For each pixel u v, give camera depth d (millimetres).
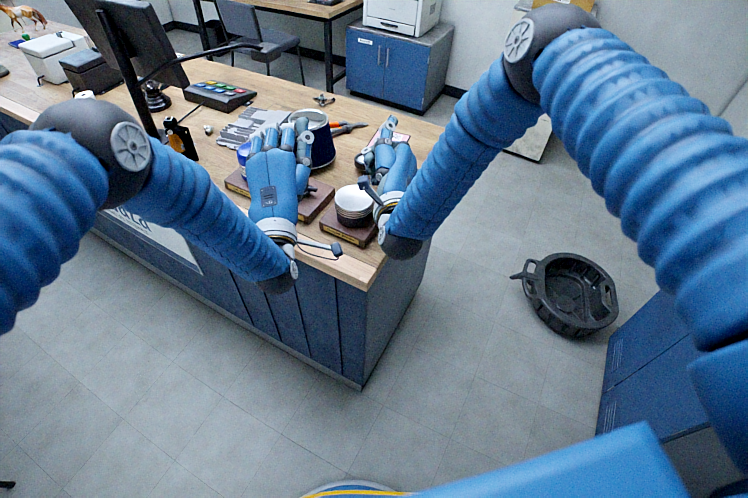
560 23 329
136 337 1642
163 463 1311
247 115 1236
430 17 2623
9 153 236
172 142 1071
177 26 4166
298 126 778
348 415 1499
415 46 2580
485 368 1667
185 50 3758
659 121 234
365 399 1548
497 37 2760
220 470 1319
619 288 2002
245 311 1512
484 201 2398
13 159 236
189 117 1269
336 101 1375
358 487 1171
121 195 326
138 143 328
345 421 1482
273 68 3492
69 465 1268
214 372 1572
